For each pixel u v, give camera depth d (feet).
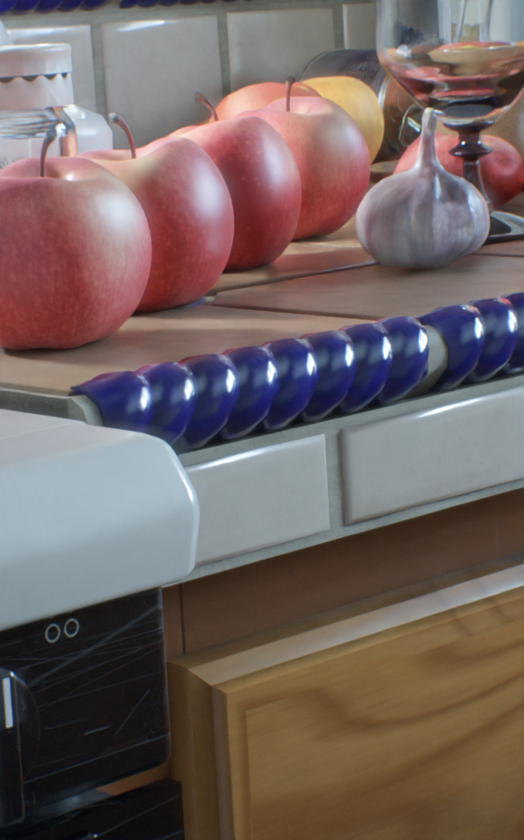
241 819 2.836
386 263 3.359
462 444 2.927
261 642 2.876
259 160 3.409
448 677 3.065
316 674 2.900
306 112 3.854
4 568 2.186
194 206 3.045
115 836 2.378
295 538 2.753
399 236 3.324
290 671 2.870
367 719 2.969
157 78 5.293
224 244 3.101
